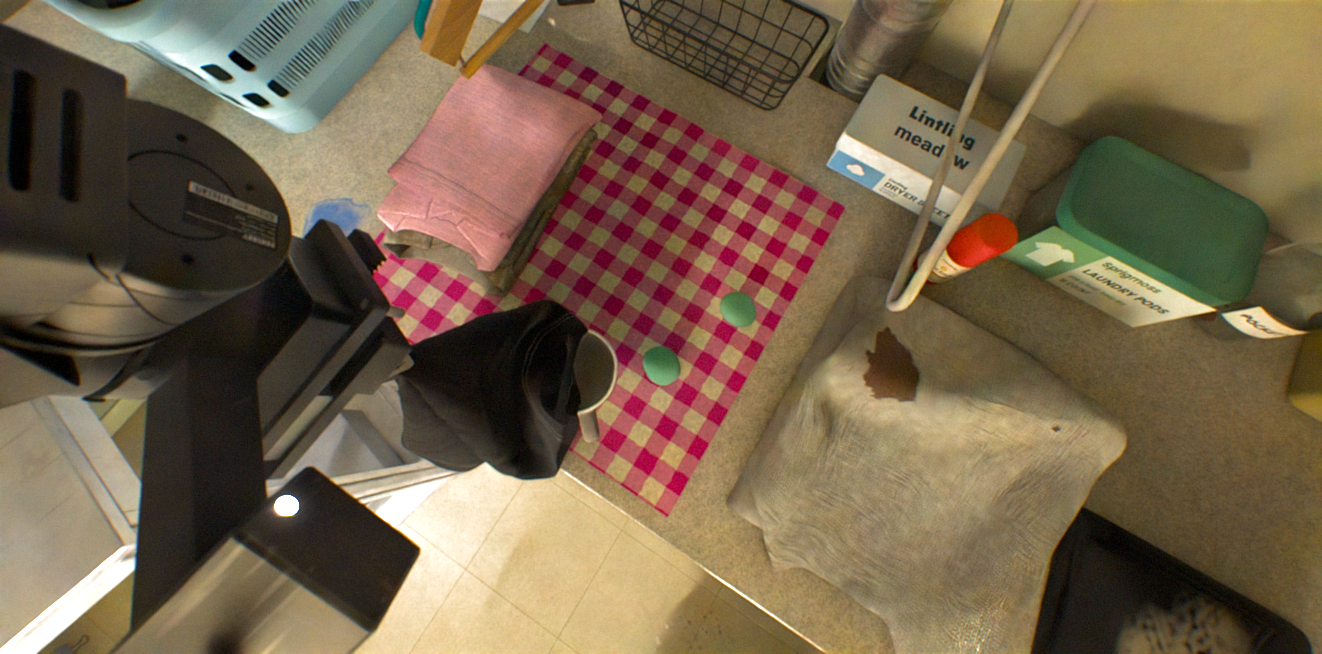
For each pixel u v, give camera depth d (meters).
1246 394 0.530
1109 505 0.495
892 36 0.536
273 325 0.192
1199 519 0.493
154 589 0.128
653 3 0.669
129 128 0.123
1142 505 0.496
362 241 0.242
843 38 0.596
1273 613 0.448
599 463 0.496
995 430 0.470
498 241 0.539
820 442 0.459
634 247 0.563
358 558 0.138
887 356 0.466
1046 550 0.433
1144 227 0.471
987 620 0.419
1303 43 0.436
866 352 0.461
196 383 0.162
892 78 0.610
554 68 0.632
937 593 0.455
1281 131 0.499
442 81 0.627
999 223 0.456
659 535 0.481
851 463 0.489
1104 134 0.600
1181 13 0.465
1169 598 0.443
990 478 0.472
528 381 0.444
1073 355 0.539
